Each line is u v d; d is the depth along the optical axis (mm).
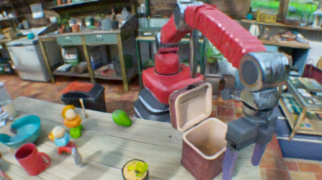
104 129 763
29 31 3309
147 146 670
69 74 2780
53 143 683
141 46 2813
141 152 644
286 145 1498
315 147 1425
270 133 319
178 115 548
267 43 1861
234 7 2135
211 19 411
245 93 327
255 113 312
